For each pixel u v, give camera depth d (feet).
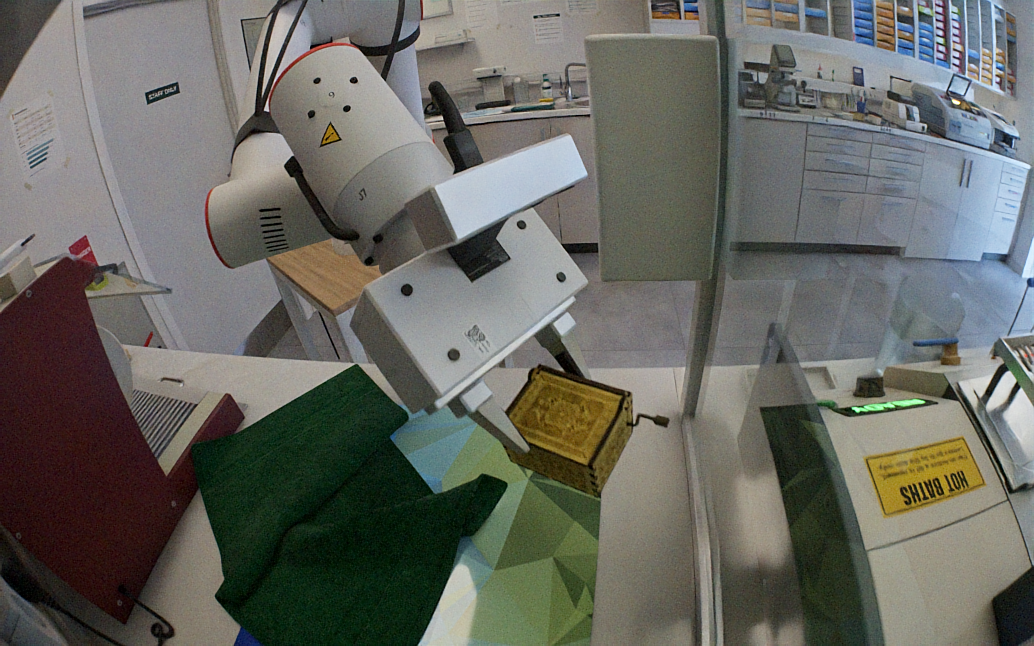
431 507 1.327
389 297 0.695
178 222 5.187
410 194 0.749
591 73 0.869
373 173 0.746
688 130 0.901
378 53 1.896
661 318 7.025
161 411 1.711
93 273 1.566
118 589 0.888
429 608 1.084
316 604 1.081
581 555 1.209
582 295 7.871
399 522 1.295
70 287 0.936
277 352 7.493
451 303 0.744
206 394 1.805
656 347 6.452
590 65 0.859
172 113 4.736
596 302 7.635
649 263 1.104
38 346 0.786
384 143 0.758
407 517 1.306
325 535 1.214
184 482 1.410
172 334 4.912
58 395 0.855
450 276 0.762
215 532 1.293
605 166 0.984
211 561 1.189
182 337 5.104
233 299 6.479
